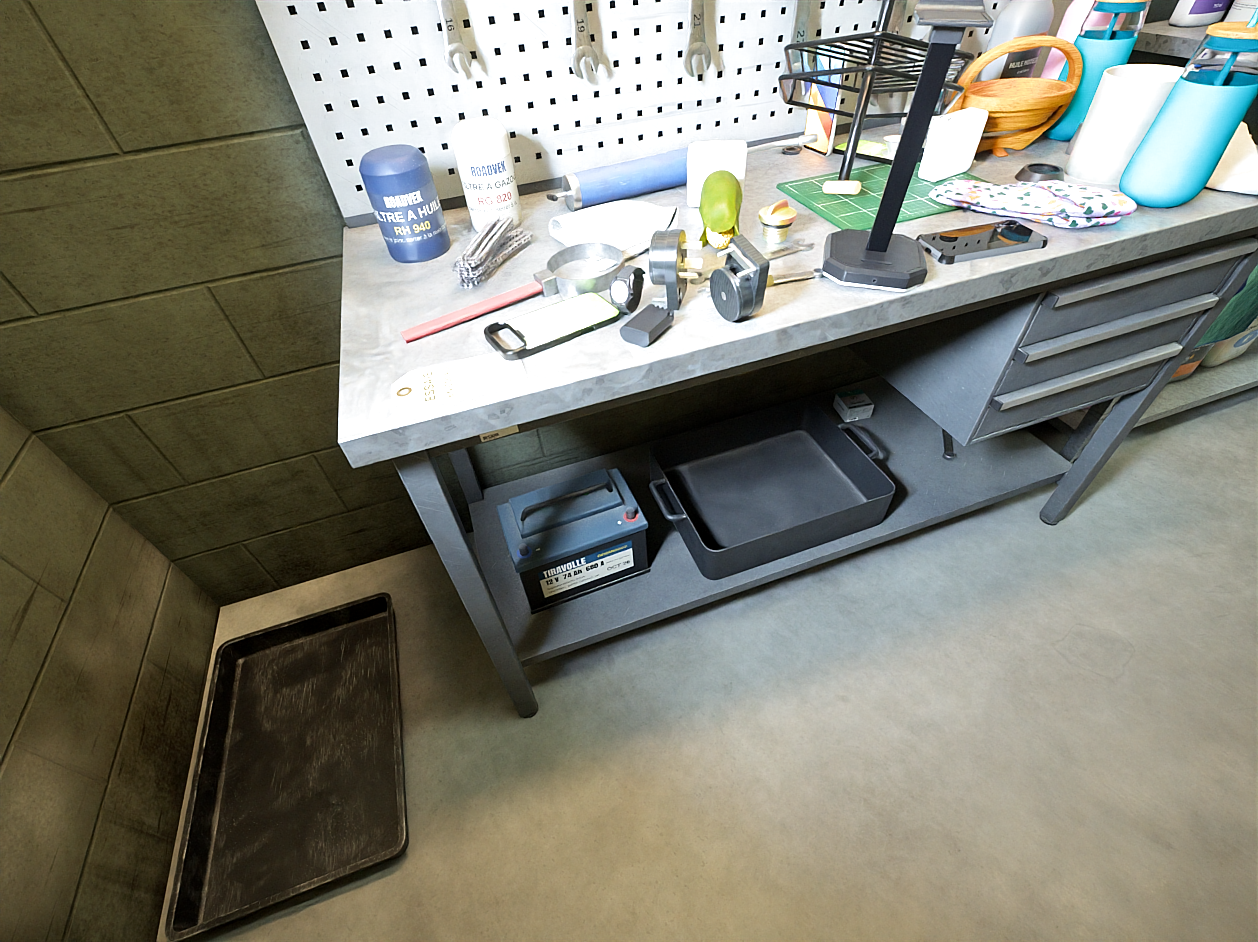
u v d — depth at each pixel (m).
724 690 1.218
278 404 1.148
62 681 0.945
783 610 1.343
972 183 0.869
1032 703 1.156
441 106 0.890
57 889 0.837
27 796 0.833
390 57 0.830
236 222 0.921
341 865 1.035
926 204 0.865
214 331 1.018
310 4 0.766
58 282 0.896
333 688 1.277
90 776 0.945
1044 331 0.906
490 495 1.452
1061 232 0.778
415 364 0.656
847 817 1.038
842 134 1.140
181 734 1.185
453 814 1.085
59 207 0.837
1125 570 1.356
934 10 0.572
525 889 0.995
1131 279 0.864
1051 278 0.758
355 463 0.590
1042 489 1.548
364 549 1.489
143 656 1.142
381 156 0.764
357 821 1.084
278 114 0.848
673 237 0.651
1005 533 1.454
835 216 0.857
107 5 0.722
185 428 1.118
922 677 1.209
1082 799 1.033
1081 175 0.894
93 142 0.802
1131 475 1.561
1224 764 1.057
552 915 0.966
